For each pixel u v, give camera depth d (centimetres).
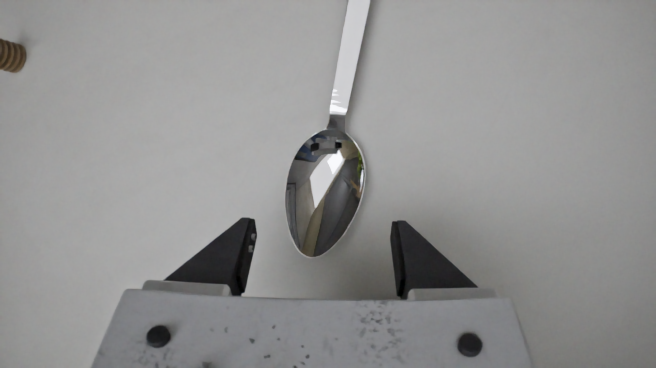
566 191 20.2
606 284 20.1
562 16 19.9
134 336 9.5
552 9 19.9
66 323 23.5
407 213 21.1
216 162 22.0
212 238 22.2
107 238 22.9
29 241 23.6
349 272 21.5
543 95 20.2
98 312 23.2
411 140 20.9
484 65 20.4
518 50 20.2
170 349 9.3
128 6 22.3
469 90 20.5
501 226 20.6
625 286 20.0
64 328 23.5
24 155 23.4
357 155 20.6
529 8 20.0
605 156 19.9
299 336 9.7
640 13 19.3
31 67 23.1
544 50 20.1
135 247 22.7
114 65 22.5
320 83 21.3
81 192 23.0
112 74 22.5
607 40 19.6
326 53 21.2
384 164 21.1
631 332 20.0
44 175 23.2
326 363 9.1
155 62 22.2
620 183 19.8
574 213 20.2
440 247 21.0
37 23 23.0
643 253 19.8
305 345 9.5
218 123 21.9
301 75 21.4
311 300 10.7
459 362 9.1
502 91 20.4
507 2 20.2
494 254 20.7
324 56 21.2
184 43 22.0
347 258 21.5
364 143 21.2
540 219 20.4
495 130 20.5
